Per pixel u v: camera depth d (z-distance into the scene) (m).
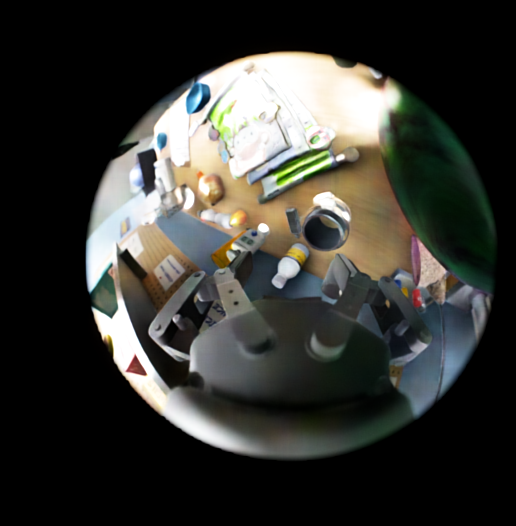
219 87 0.099
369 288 0.078
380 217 0.210
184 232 0.491
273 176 0.241
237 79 0.078
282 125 0.159
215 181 0.293
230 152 0.235
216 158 0.273
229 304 0.051
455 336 0.230
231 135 0.201
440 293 0.128
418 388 0.139
